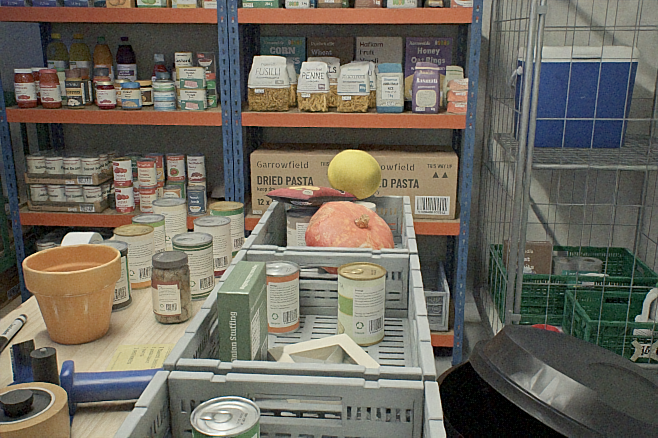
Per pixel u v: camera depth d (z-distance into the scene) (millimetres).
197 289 1205
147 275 1267
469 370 1544
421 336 797
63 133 3083
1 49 3028
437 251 3121
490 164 2993
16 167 3173
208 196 3006
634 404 1218
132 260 1247
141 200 2701
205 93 2588
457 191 2998
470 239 3093
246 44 2909
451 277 3121
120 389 844
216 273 1323
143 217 1392
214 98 2704
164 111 2572
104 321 1057
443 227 2604
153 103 2737
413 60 2754
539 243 2795
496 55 2867
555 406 1214
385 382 692
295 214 1342
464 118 2486
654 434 1175
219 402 672
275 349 913
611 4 2779
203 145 3073
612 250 2978
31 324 1114
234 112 2545
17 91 2613
